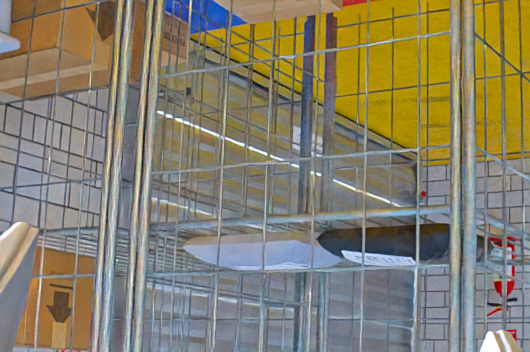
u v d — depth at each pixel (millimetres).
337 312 4537
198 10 2849
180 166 1960
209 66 3804
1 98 3004
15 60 2382
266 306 2718
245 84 4008
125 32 2100
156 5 2067
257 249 1938
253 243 1942
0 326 112
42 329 2299
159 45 2050
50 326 2323
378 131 4922
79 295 2422
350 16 3409
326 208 2640
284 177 4226
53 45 2291
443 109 4487
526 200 5285
